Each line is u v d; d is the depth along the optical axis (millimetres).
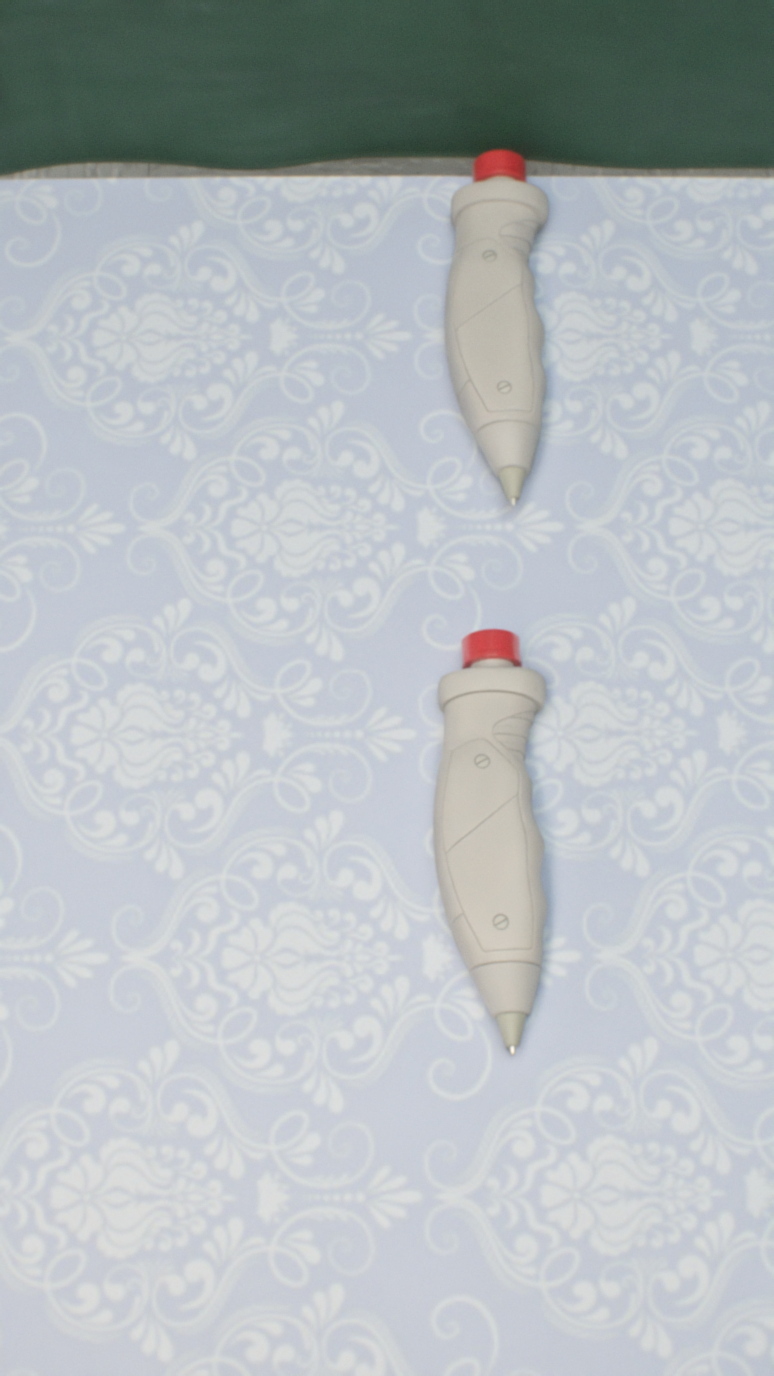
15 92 830
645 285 860
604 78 827
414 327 852
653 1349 709
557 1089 741
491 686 768
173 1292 714
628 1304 715
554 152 875
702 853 773
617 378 844
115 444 831
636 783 783
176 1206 724
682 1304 715
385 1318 712
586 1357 708
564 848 773
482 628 804
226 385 841
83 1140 732
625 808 779
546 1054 746
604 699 795
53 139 861
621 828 776
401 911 764
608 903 766
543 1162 732
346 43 812
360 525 819
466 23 802
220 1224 723
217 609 806
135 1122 735
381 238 867
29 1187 726
